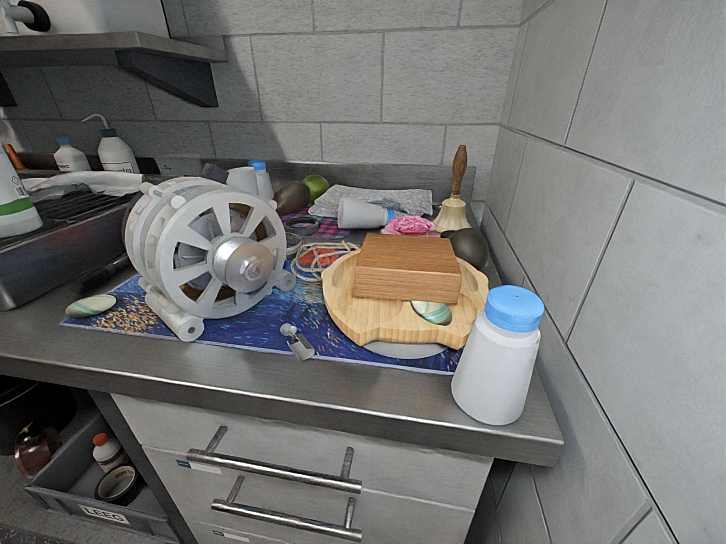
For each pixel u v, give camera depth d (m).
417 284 0.294
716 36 0.191
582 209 0.328
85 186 0.623
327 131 0.789
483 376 0.241
